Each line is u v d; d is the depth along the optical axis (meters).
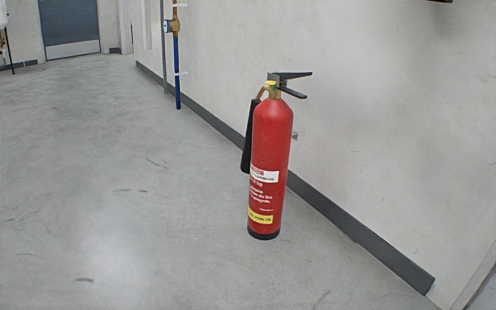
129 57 4.001
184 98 2.124
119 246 0.914
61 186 1.193
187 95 2.080
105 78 2.909
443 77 0.598
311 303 0.747
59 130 1.725
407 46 0.659
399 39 0.673
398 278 0.806
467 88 0.553
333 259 0.890
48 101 2.261
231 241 0.962
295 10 0.974
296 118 1.114
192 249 0.923
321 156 1.038
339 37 0.843
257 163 0.852
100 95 2.374
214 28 1.518
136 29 3.109
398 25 0.664
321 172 1.056
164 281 0.804
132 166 1.366
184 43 1.931
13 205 1.051
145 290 0.770
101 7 4.072
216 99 1.682
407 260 0.776
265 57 1.194
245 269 0.857
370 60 0.769
